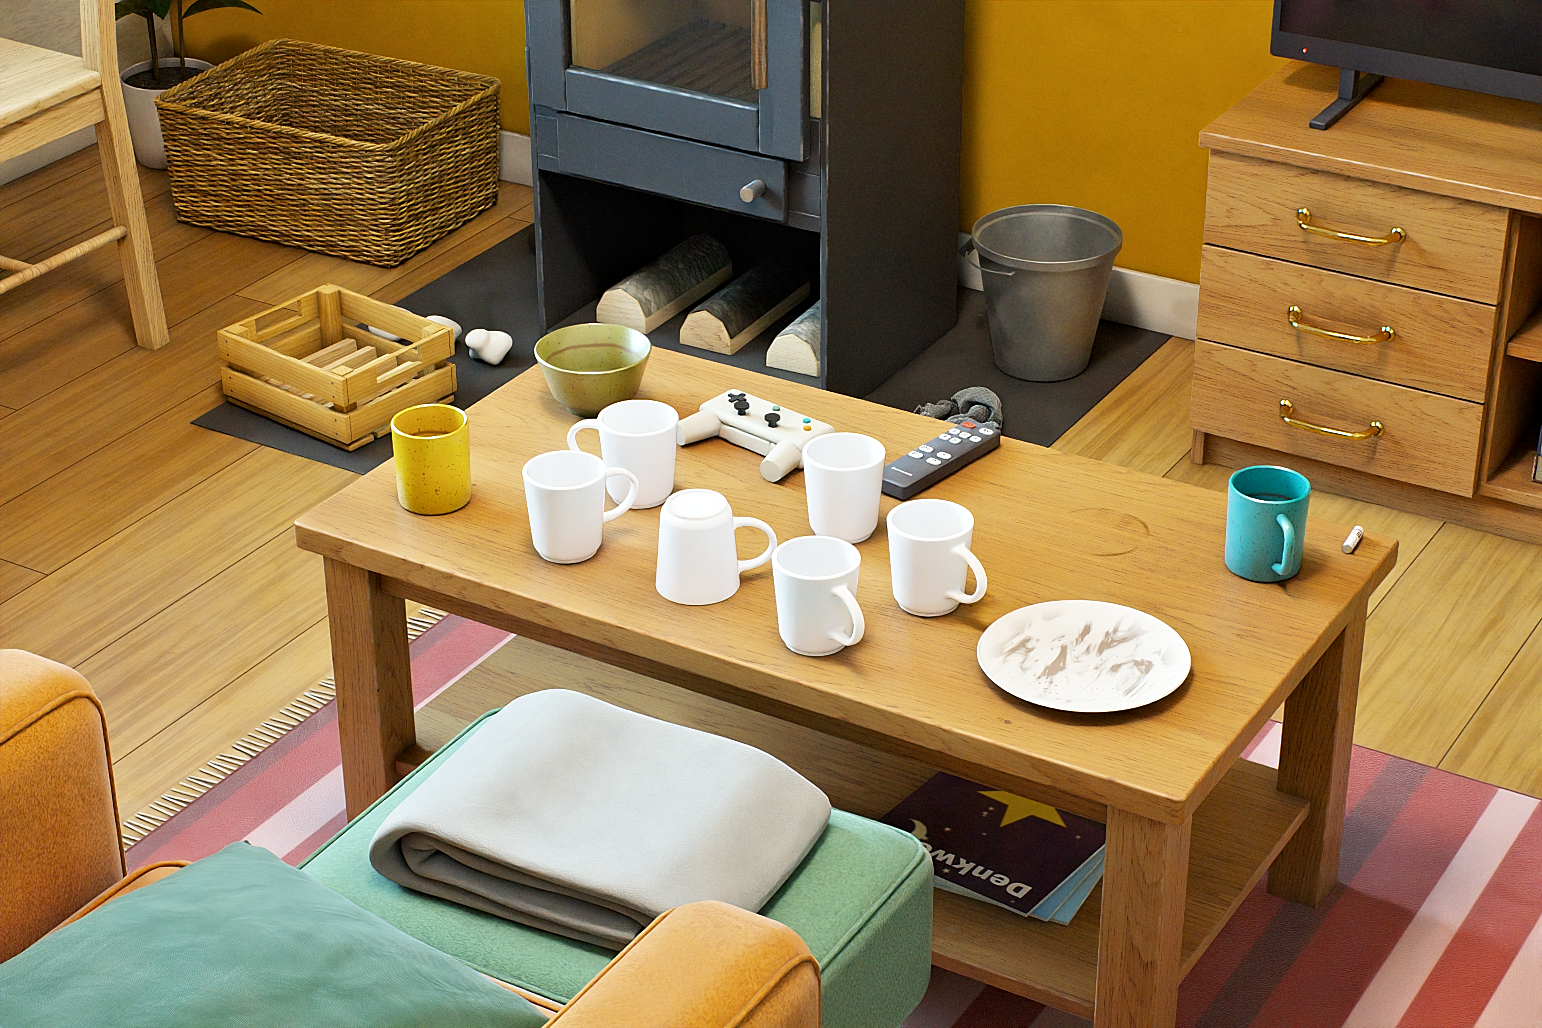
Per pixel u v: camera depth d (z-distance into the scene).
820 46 3.833
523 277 4.537
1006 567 2.845
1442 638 3.548
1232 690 2.640
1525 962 2.963
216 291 4.501
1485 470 3.735
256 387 4.074
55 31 4.932
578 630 2.783
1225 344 3.844
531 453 3.069
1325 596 2.790
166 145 4.673
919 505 2.776
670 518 2.758
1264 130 3.711
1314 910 3.044
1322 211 3.679
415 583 2.877
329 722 3.382
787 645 2.711
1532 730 3.362
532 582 2.824
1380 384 3.740
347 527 2.926
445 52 4.867
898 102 4.009
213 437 4.053
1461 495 3.746
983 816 2.948
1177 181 4.229
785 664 2.685
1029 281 4.083
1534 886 3.080
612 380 3.094
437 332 4.076
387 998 2.079
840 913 2.467
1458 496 3.785
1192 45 4.123
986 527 2.918
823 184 3.889
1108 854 2.576
